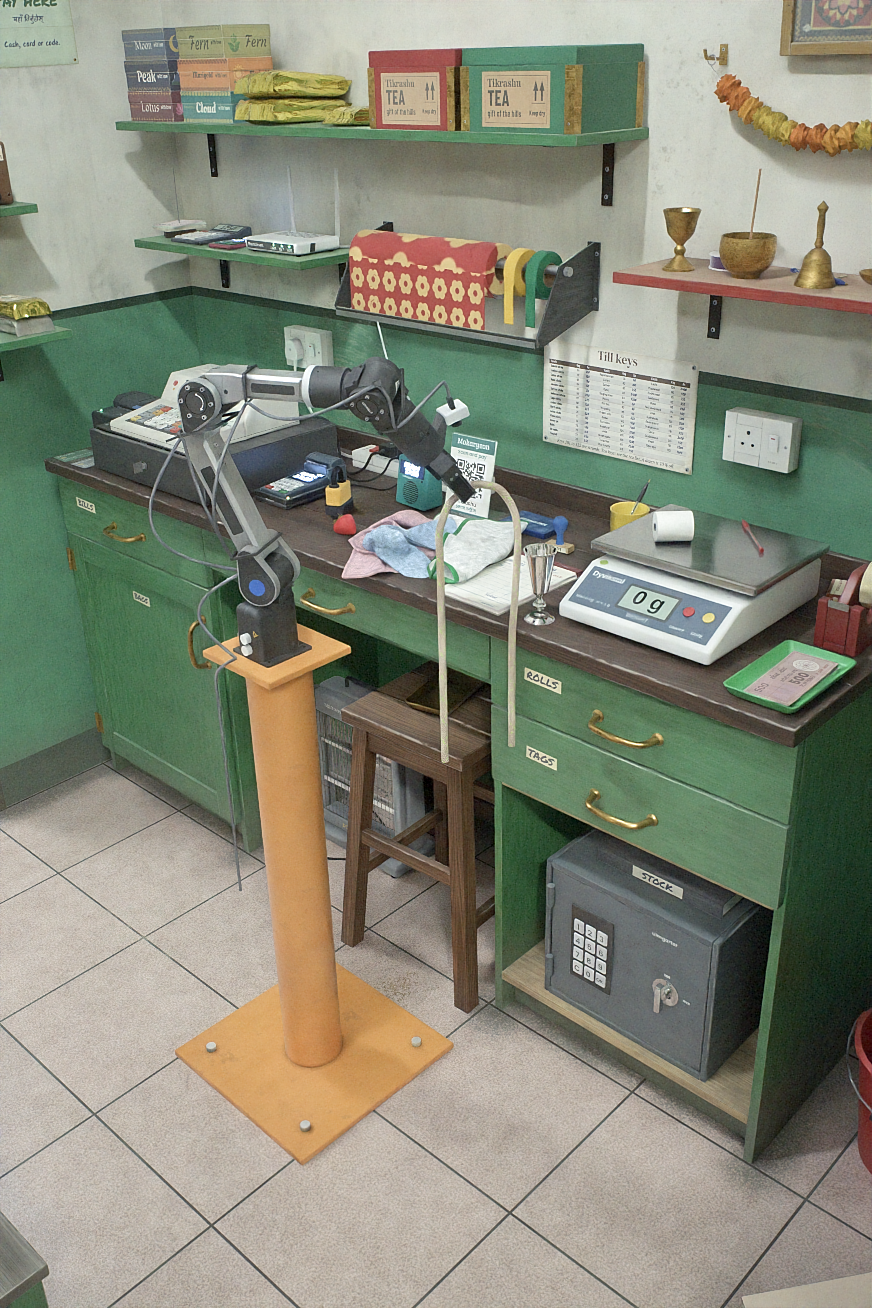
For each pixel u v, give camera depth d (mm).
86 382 2881
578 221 2172
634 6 1958
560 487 2393
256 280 2838
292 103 2340
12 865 2837
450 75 2009
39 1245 1925
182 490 2495
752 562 1853
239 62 2423
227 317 2961
